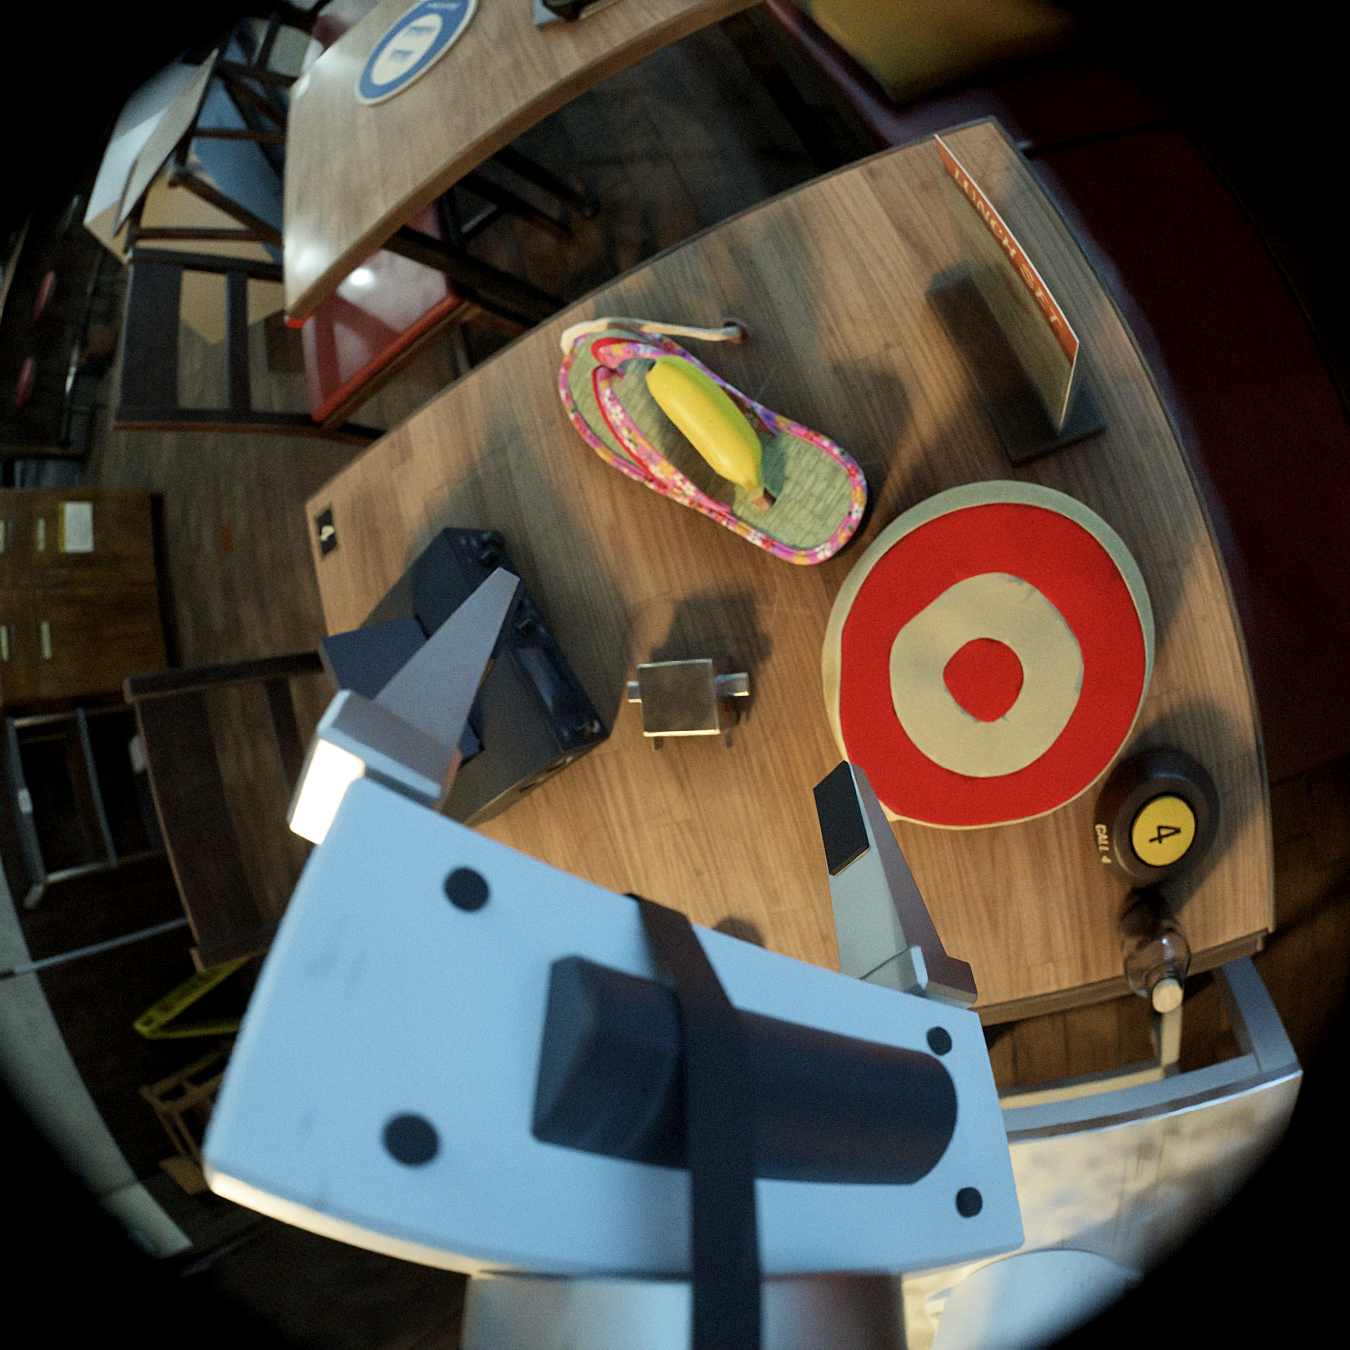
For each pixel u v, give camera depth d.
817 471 0.365
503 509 0.511
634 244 1.203
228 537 1.987
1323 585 0.425
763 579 0.421
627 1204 0.061
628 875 0.487
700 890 0.460
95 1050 1.685
